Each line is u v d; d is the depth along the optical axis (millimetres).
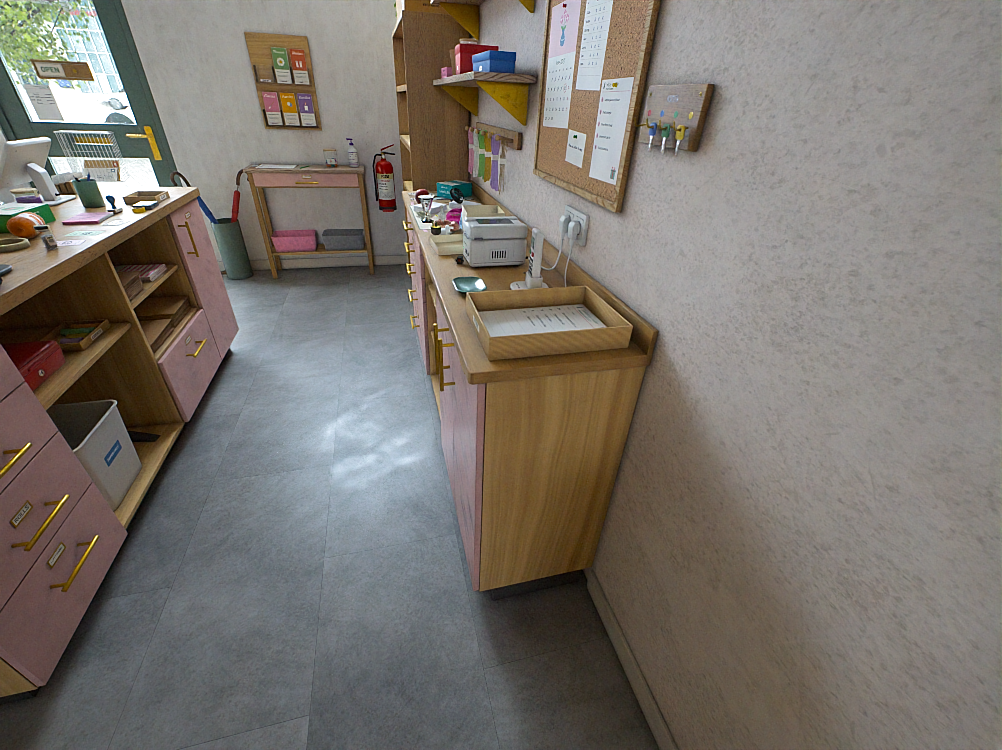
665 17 806
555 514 1198
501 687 1181
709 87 706
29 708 1100
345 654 1235
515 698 1161
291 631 1282
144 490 1574
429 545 1547
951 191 431
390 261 4089
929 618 487
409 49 2189
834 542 588
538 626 1323
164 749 1042
